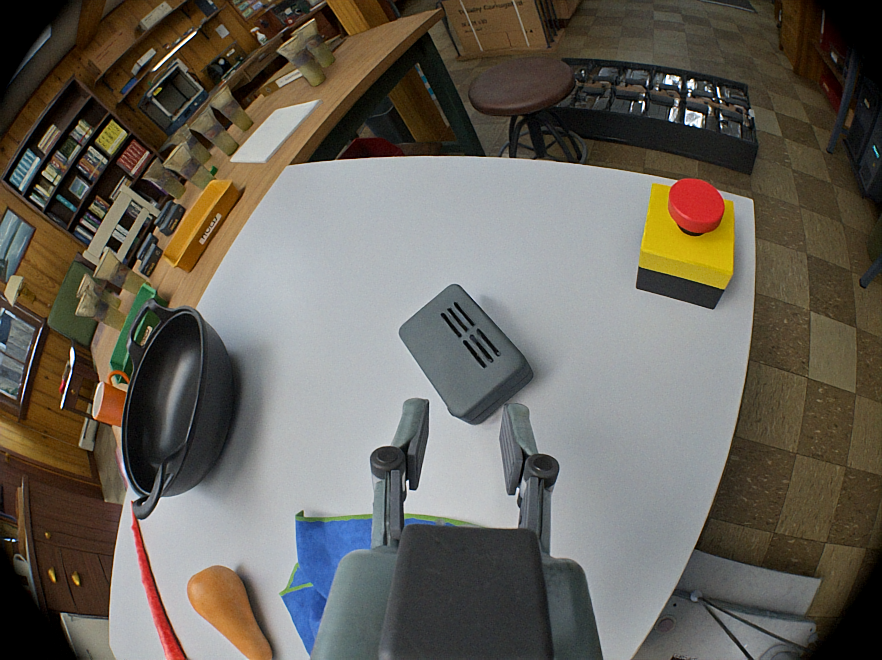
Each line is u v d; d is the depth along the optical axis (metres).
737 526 0.616
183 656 0.241
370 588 0.073
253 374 0.385
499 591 0.056
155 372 0.415
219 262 0.593
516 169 0.358
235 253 0.529
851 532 0.391
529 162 0.356
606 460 0.216
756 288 0.837
